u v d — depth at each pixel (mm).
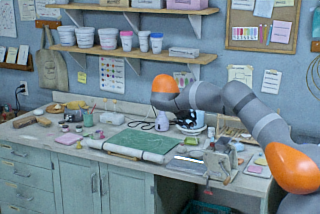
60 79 3070
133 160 2207
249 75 2470
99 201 2391
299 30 2273
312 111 2373
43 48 3070
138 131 2575
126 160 2208
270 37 2343
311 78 2321
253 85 2480
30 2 3030
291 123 2448
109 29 2714
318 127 2386
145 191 2218
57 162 2446
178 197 2554
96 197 2392
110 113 2780
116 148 2238
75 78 3061
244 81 2494
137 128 2650
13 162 2627
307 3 2215
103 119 2740
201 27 2515
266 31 2340
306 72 2323
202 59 2381
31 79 3258
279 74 2390
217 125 2424
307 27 2251
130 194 2278
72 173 2426
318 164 1393
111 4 2518
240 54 2458
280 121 1562
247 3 2340
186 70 2645
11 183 2698
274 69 2397
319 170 1389
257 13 2328
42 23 3027
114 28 2786
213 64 2552
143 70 2785
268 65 2405
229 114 1800
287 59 2348
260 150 2319
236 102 1638
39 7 3009
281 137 1492
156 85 1947
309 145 1459
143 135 2512
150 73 2768
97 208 2415
